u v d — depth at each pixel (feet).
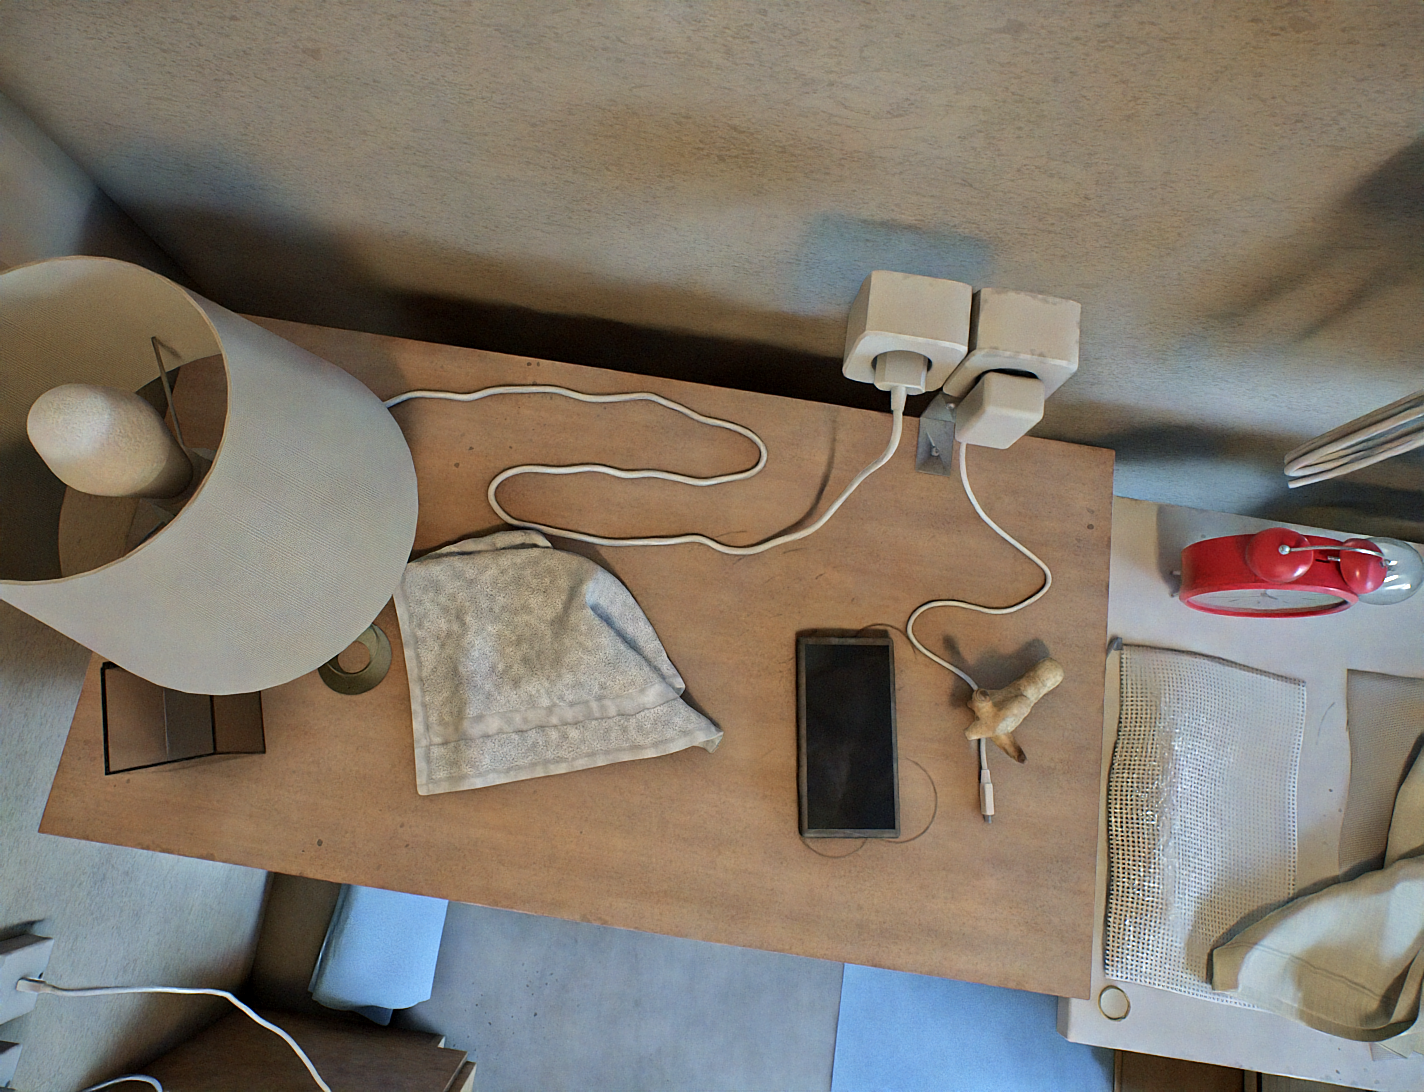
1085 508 2.349
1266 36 1.533
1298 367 2.589
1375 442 1.972
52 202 2.457
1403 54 1.528
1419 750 2.527
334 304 3.188
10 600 1.336
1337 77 1.593
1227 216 1.998
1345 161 1.784
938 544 2.312
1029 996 4.654
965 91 1.759
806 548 2.297
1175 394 2.873
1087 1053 4.600
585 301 2.882
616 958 4.634
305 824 2.100
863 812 2.106
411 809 2.117
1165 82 1.660
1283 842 2.452
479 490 2.303
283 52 1.944
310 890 4.657
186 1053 3.822
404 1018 4.533
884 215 2.194
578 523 2.291
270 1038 4.125
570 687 2.102
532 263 2.692
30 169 2.364
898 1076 4.545
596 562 2.270
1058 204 2.049
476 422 2.345
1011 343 1.709
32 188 2.381
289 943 4.594
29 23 1.979
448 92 1.992
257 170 2.414
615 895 2.089
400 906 4.377
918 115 1.843
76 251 2.575
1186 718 2.470
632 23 1.719
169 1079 3.560
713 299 2.742
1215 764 2.474
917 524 2.322
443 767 2.129
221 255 2.942
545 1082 4.488
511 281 2.823
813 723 2.150
